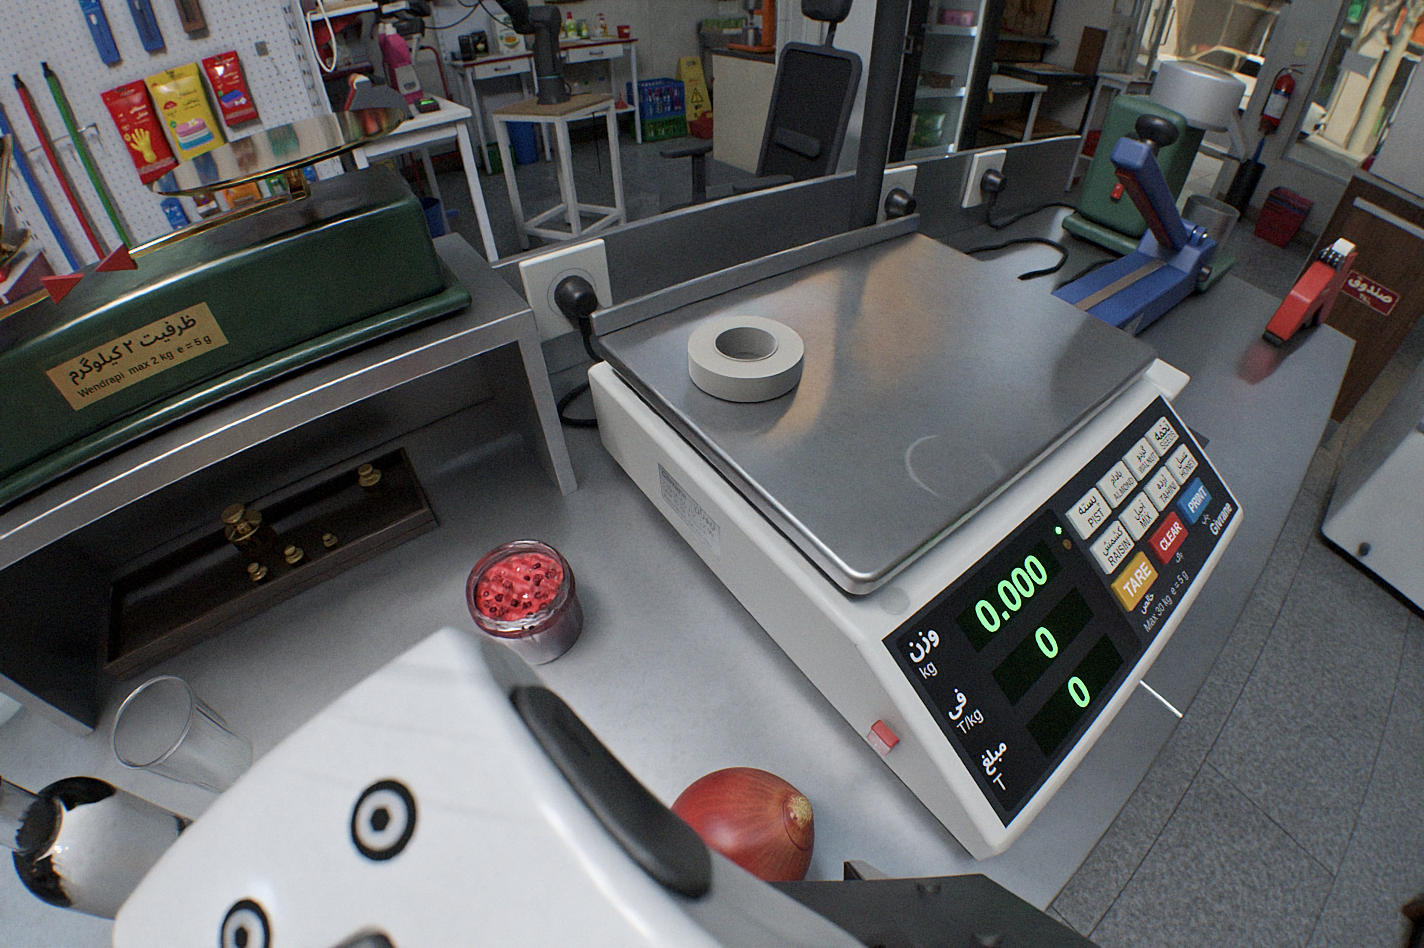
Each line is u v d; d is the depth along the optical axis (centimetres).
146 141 124.9
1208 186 446.4
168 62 120.1
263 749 29.8
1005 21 301.1
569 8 375.9
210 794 27.4
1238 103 62.6
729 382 32.5
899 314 41.2
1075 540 31.7
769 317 40.6
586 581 39.6
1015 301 43.3
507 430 51.1
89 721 28.8
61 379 21.0
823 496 28.2
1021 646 27.8
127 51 110.8
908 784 28.0
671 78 459.3
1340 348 66.6
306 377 28.7
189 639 33.8
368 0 121.8
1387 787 93.9
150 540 39.8
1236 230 359.6
